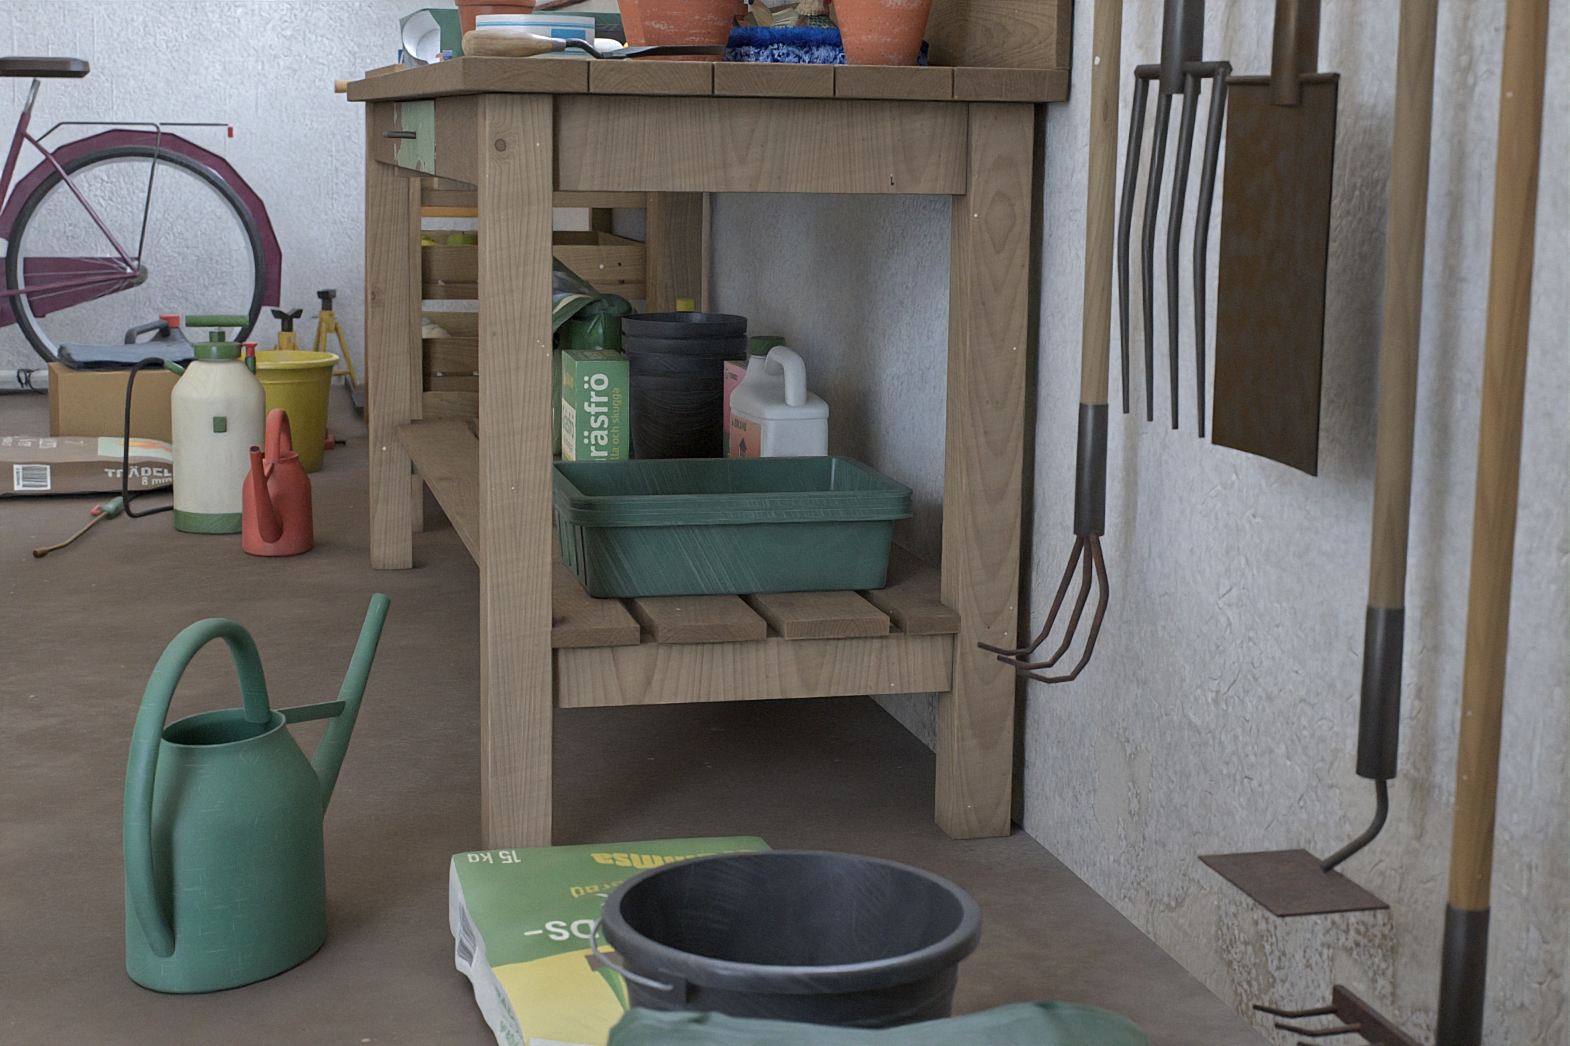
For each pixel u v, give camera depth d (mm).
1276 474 2043
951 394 2620
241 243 6967
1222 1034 2096
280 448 4461
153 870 2093
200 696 3256
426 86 2704
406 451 4166
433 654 3537
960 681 2626
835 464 2968
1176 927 2279
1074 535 2523
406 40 3466
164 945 2128
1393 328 1683
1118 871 2423
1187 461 2228
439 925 2348
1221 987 2179
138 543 4411
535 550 2486
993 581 2616
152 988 2151
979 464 2589
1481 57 1697
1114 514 2411
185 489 4517
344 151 6995
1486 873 1504
